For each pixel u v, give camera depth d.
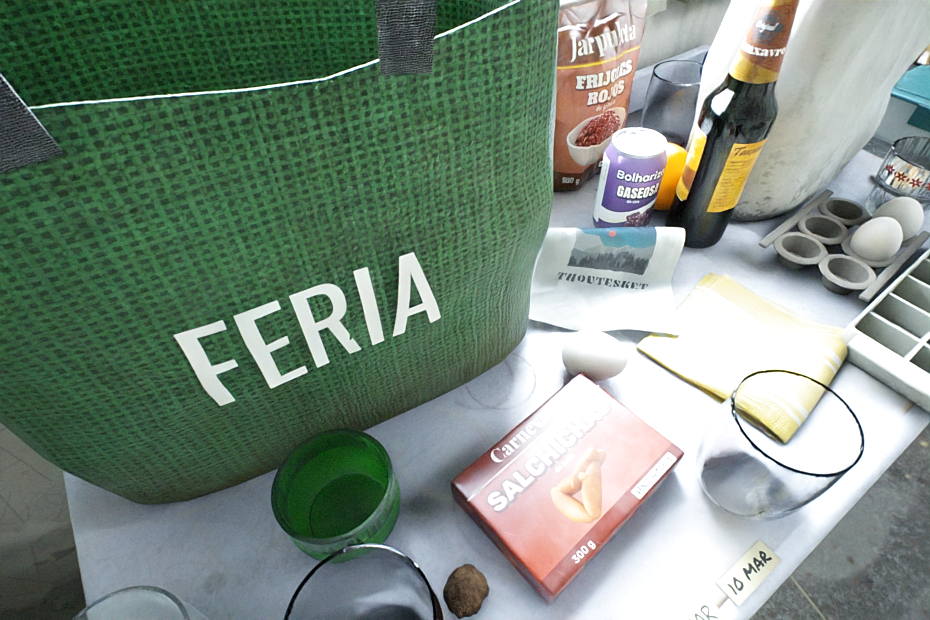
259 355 0.305
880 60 0.479
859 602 1.106
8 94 0.164
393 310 0.337
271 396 0.338
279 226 0.263
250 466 0.381
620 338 0.496
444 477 0.406
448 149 0.279
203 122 0.218
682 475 0.402
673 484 0.397
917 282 0.494
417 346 0.379
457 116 0.271
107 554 0.374
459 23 0.374
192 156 0.224
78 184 0.209
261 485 0.406
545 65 0.289
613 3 0.543
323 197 0.263
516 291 0.416
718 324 0.496
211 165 0.229
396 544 0.373
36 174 0.200
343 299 0.311
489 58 0.262
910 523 1.213
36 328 0.239
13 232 0.209
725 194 0.518
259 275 0.274
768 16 0.414
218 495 0.402
